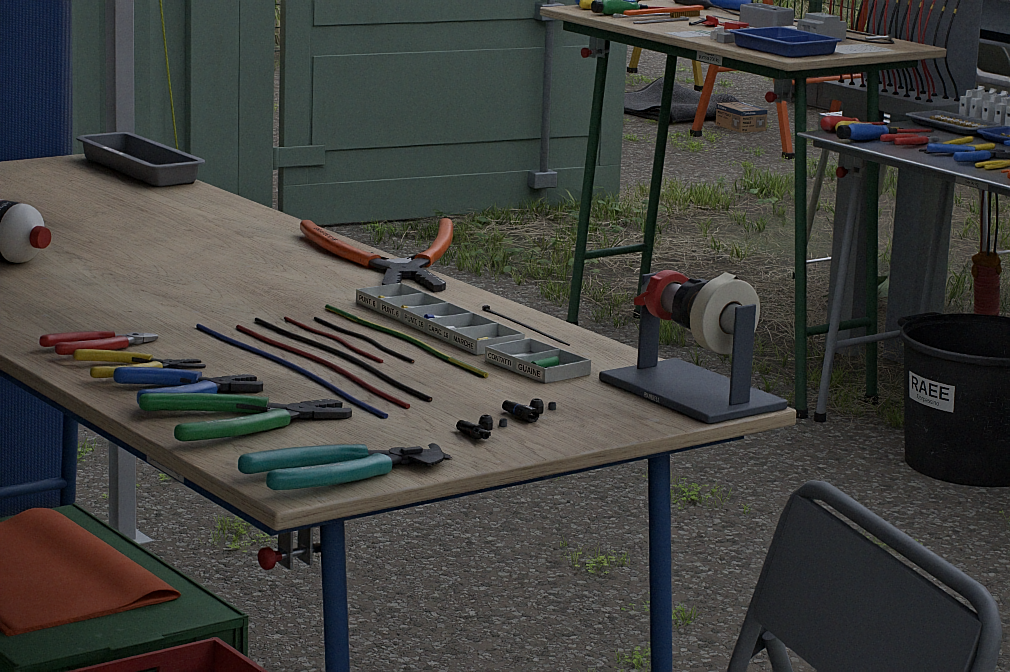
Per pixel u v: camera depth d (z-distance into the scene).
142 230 3.764
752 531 4.871
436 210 7.342
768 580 2.742
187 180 4.097
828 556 2.644
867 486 5.168
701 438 2.888
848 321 5.679
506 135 7.517
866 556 2.579
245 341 3.178
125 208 3.908
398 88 7.312
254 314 3.309
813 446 5.423
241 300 3.378
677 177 8.061
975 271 5.913
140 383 2.955
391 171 7.381
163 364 3.033
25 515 4.101
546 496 5.030
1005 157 5.123
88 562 3.912
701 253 7.089
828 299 6.184
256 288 3.446
